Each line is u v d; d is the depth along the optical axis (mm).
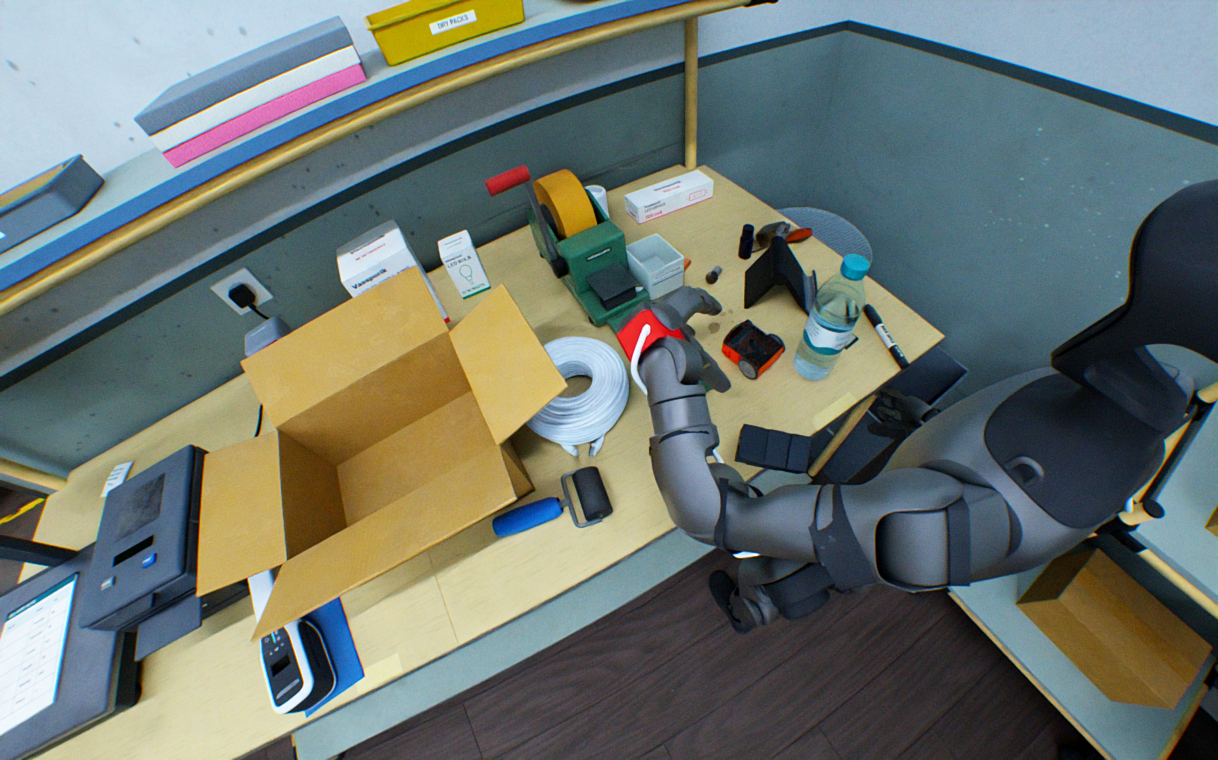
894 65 896
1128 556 871
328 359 541
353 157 674
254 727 435
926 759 879
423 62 436
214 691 463
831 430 1213
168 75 465
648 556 1126
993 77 731
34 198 355
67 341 602
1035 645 816
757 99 999
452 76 459
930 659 1005
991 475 255
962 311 1057
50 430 678
